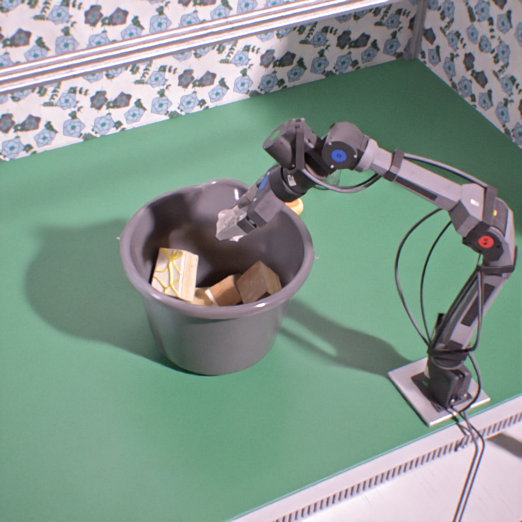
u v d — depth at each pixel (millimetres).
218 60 2534
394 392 1976
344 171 2460
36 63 1021
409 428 1916
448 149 2546
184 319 1828
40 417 1887
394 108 2661
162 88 2505
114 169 2418
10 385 1937
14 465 1809
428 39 2774
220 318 1777
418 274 2217
